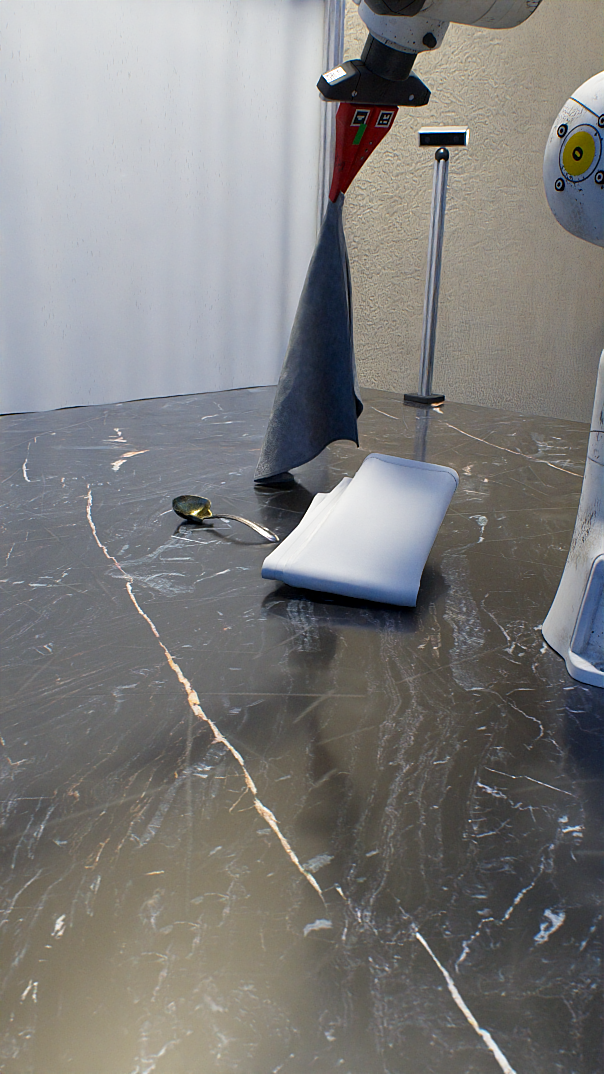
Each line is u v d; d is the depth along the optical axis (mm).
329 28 1792
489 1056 323
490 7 742
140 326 1660
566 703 583
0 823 443
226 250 1759
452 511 1017
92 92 1470
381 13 733
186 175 1650
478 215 2472
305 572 739
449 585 787
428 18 827
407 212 2259
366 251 2186
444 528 952
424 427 1514
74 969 355
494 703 580
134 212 1592
